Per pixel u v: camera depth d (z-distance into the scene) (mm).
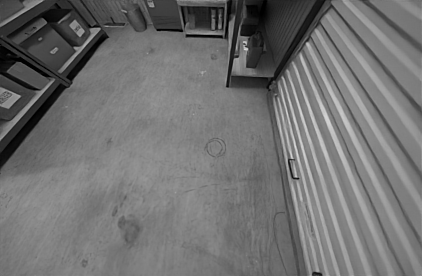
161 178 913
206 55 1573
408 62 344
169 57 1558
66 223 793
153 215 810
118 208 828
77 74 1423
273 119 1081
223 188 881
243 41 1400
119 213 816
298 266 671
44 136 1070
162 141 1045
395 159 360
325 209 564
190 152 1001
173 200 848
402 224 341
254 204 836
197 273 688
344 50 519
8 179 913
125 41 1722
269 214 810
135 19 1679
